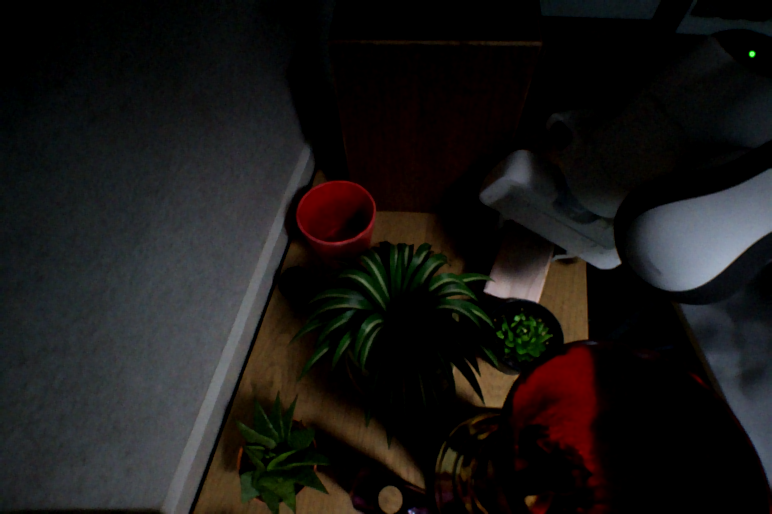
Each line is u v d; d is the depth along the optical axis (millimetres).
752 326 606
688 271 297
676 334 644
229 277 530
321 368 565
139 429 403
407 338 430
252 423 535
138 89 335
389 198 649
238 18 459
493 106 487
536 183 480
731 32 321
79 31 278
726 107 317
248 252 571
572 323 580
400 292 443
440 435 518
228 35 446
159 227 386
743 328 606
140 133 345
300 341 585
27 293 271
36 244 272
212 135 445
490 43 423
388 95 486
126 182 338
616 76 1731
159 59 353
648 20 1900
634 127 372
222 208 488
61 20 200
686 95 331
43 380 292
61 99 273
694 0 1730
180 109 389
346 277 418
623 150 390
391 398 399
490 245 646
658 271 312
